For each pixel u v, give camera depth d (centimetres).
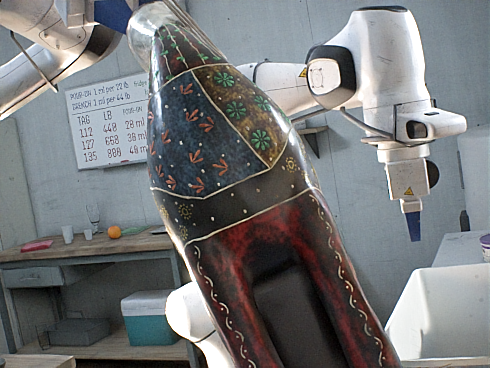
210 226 35.0
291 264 37.8
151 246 328.0
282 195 35.1
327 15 334.5
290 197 35.3
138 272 403.9
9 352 382.4
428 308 195.8
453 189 322.5
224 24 357.5
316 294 39.1
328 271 35.8
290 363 38.7
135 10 47.0
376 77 79.9
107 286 415.0
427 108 80.5
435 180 81.0
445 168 322.6
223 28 358.1
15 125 423.6
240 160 34.2
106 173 402.4
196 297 125.7
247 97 35.7
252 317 35.7
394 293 342.3
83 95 398.8
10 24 66.9
